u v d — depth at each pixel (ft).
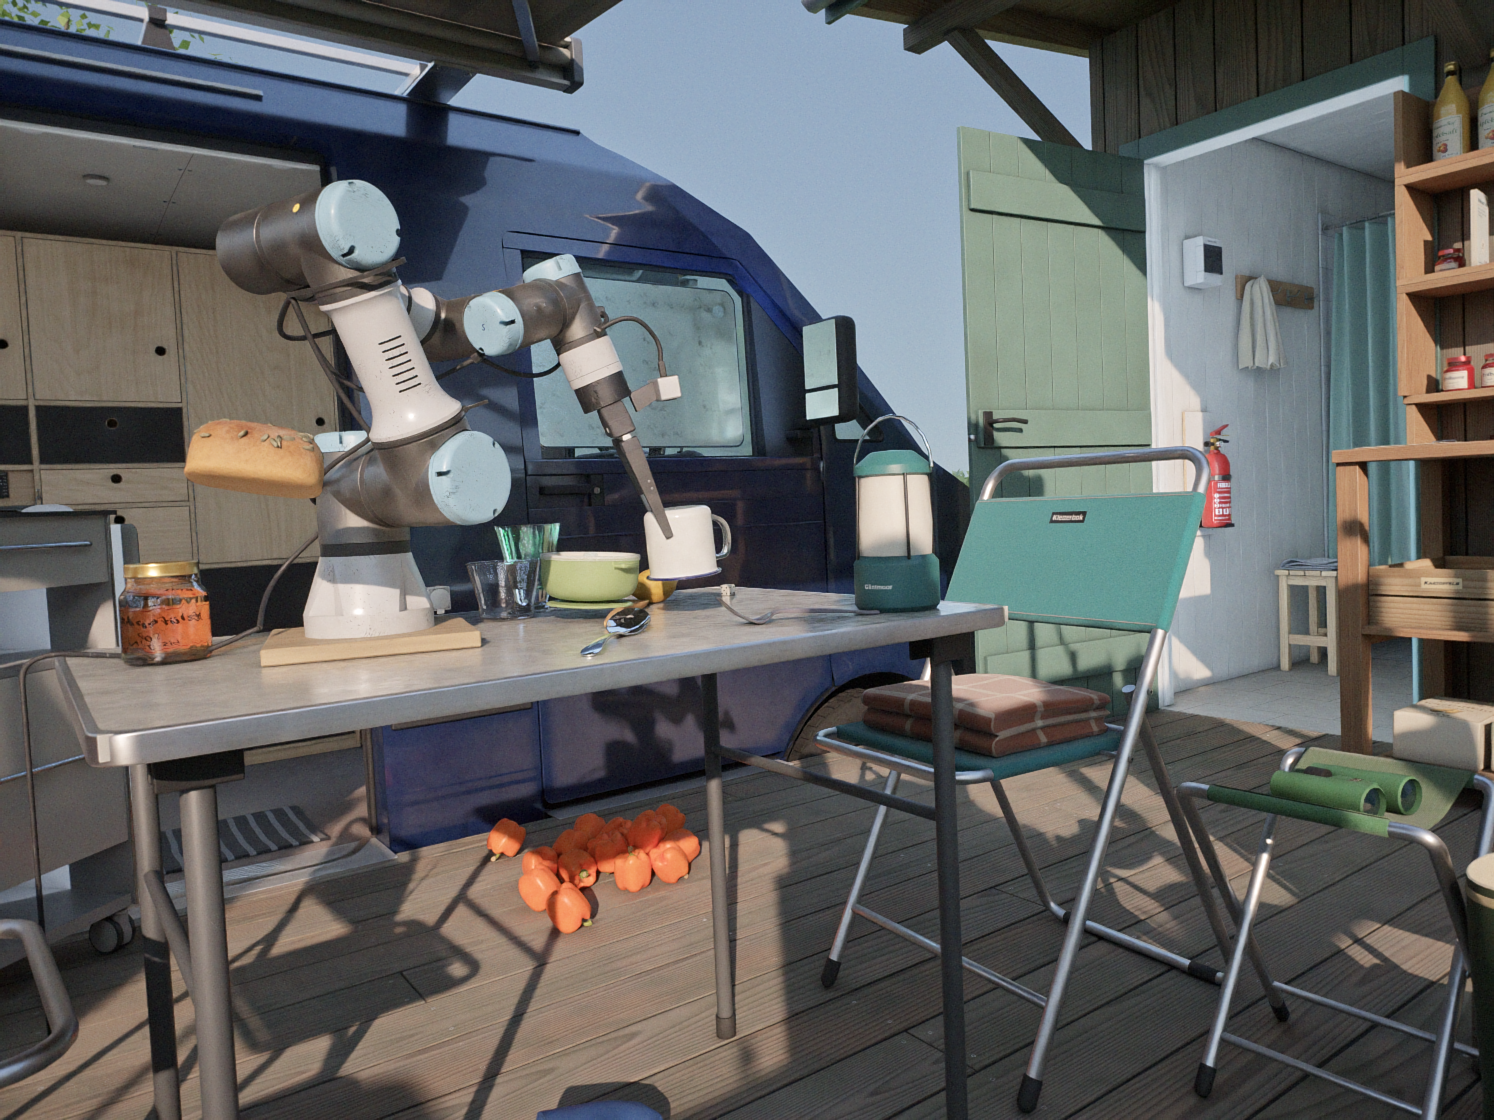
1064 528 5.666
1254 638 14.658
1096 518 5.510
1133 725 4.830
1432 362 9.857
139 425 11.142
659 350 3.830
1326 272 15.685
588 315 3.725
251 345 11.780
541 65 9.400
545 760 9.389
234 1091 2.561
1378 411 15.081
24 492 10.662
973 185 10.769
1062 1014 5.363
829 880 7.408
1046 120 11.953
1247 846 7.705
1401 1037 4.997
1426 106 9.714
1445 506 9.787
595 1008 5.658
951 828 3.897
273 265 3.006
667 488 10.113
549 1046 5.277
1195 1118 4.431
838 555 11.395
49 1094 5.042
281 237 2.930
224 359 11.619
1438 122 9.368
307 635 3.419
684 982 5.919
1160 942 6.155
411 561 3.535
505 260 9.336
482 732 9.038
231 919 7.188
